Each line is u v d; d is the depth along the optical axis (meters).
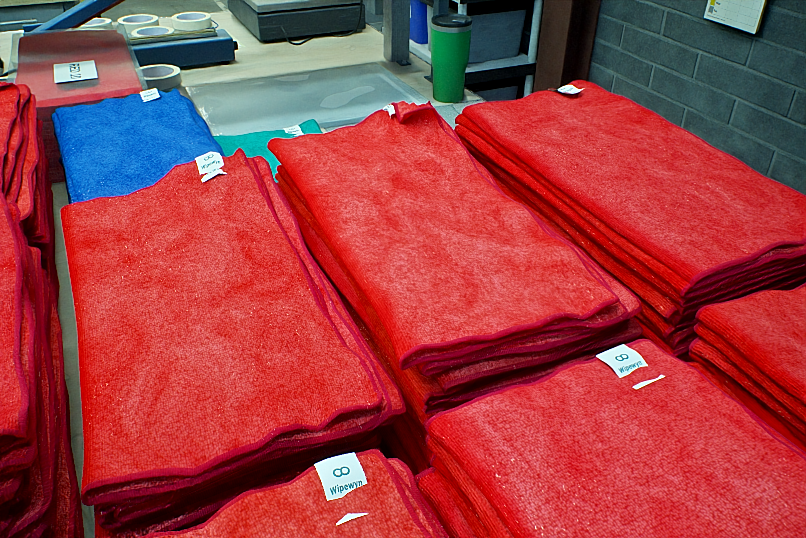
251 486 0.477
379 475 0.423
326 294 0.592
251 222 0.669
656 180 0.681
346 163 0.724
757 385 0.502
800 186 2.192
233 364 0.501
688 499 0.400
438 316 0.507
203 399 0.469
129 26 1.846
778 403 0.489
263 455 0.451
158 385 0.481
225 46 1.635
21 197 0.745
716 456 0.420
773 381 0.484
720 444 0.428
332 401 0.470
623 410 0.456
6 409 0.401
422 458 0.561
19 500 0.401
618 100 0.843
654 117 0.797
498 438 0.439
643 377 0.483
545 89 3.059
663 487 0.407
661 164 0.710
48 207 0.925
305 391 0.482
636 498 0.402
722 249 0.581
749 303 0.537
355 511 0.404
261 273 0.597
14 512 0.409
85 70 1.161
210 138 0.974
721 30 2.330
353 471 0.420
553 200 0.706
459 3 2.945
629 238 0.615
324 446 0.485
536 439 0.437
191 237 0.640
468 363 0.507
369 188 0.681
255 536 0.392
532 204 0.756
